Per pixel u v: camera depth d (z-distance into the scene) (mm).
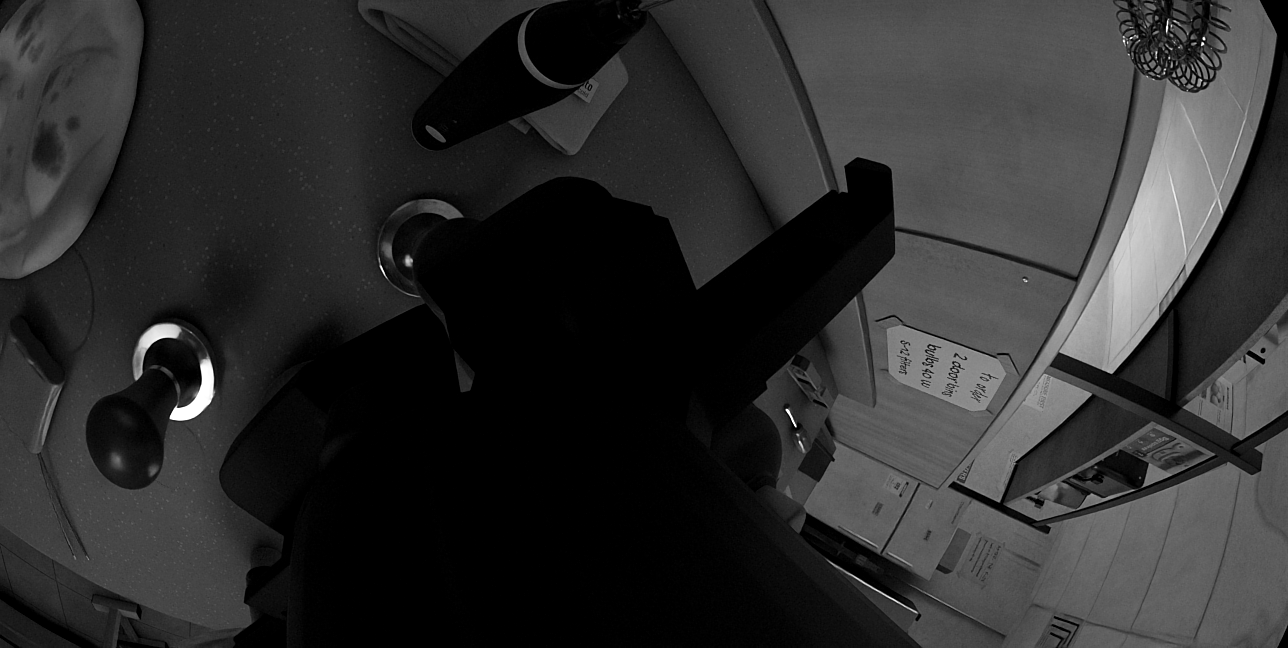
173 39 66
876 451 1151
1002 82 139
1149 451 284
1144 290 1428
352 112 157
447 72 173
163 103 79
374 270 196
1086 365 325
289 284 164
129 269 91
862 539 2550
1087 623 861
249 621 167
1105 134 100
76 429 68
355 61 146
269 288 157
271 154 135
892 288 417
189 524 134
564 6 70
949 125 198
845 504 2811
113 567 79
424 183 199
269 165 137
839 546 2890
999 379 389
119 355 94
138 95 64
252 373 159
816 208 70
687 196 335
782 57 227
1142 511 843
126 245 87
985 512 2537
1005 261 250
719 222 373
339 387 53
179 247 113
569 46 74
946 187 246
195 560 136
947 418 599
